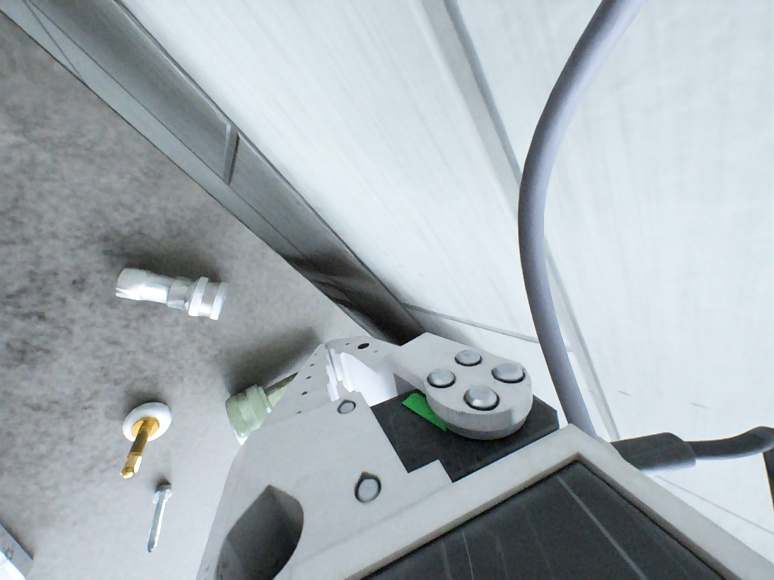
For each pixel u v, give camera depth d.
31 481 0.141
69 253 0.139
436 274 0.207
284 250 0.533
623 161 0.076
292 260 0.573
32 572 0.145
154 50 0.191
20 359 0.134
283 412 0.072
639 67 0.060
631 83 0.062
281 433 0.055
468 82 0.084
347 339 0.118
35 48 0.124
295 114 0.151
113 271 0.149
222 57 0.149
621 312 0.122
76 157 0.136
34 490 0.142
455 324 0.273
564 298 0.139
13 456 0.136
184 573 0.190
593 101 0.069
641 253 0.094
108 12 0.186
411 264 0.220
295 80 0.129
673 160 0.069
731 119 0.057
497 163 0.100
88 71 0.344
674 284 0.096
